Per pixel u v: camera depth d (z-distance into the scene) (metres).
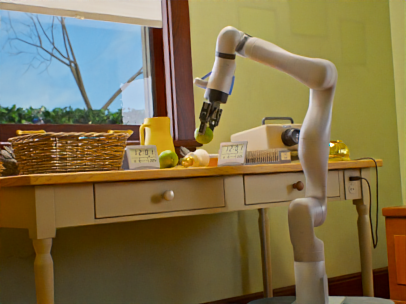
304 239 1.992
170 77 2.816
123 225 2.631
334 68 1.990
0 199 1.939
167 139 2.523
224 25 3.013
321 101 2.019
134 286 2.644
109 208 1.844
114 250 2.599
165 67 2.838
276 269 3.114
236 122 3.020
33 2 2.472
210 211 2.061
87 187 1.810
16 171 2.009
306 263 1.991
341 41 3.495
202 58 2.924
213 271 2.888
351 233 3.450
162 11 2.846
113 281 2.588
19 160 1.860
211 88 2.111
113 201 1.853
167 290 2.738
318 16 3.399
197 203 2.030
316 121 1.995
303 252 1.996
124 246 2.628
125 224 2.636
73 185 1.785
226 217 2.951
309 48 3.343
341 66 3.483
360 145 3.537
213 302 2.868
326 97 2.016
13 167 1.999
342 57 3.492
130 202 1.886
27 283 2.378
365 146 3.561
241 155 2.197
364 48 3.607
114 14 2.680
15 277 2.352
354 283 3.413
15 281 2.351
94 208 1.823
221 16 3.005
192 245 2.829
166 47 2.829
